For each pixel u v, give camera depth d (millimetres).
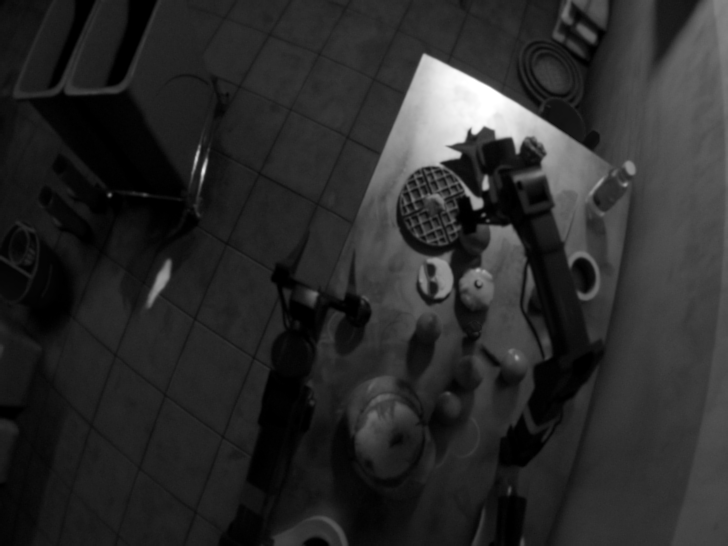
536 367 712
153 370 1813
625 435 852
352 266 826
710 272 702
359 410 978
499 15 2293
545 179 694
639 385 867
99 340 1828
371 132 2086
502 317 1091
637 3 1550
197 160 1835
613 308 1142
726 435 516
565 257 669
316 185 2019
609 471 861
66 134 1387
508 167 750
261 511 734
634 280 1058
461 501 992
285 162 2040
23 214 1951
